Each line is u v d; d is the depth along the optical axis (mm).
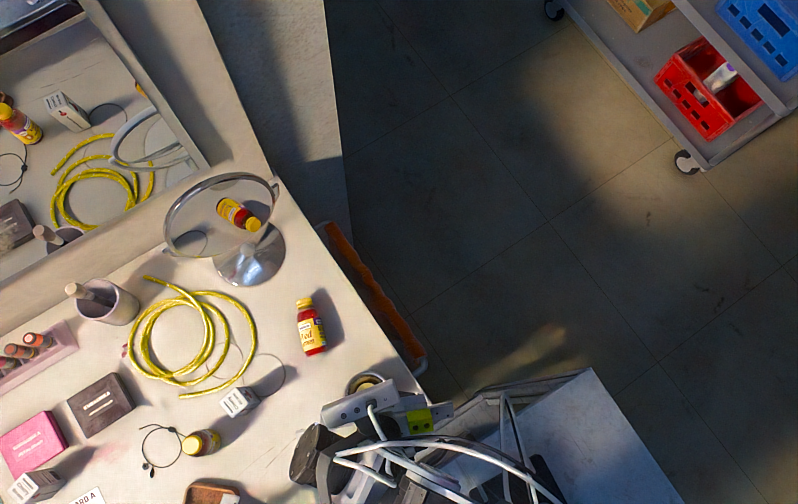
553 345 1839
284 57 743
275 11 660
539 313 1865
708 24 1566
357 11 2148
